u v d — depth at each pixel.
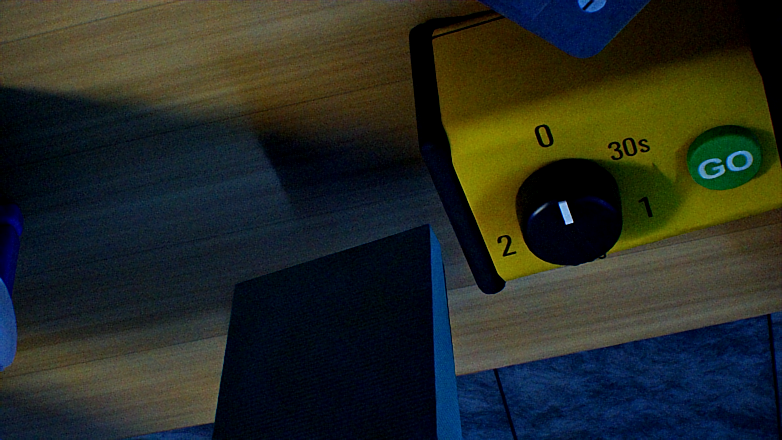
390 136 0.487
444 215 0.510
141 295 0.529
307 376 0.099
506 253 0.444
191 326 0.540
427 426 0.091
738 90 0.408
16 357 0.548
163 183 0.496
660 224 0.439
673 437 2.055
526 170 0.423
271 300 0.108
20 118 0.476
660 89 0.408
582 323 0.548
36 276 0.521
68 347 0.545
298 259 0.521
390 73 0.470
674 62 0.409
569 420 2.021
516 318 0.545
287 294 0.107
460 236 0.439
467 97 0.425
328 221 0.510
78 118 0.477
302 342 0.102
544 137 0.416
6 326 0.423
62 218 0.504
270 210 0.506
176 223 0.508
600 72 0.415
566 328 0.549
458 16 0.457
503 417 2.011
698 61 0.407
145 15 0.452
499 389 1.973
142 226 0.508
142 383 0.559
